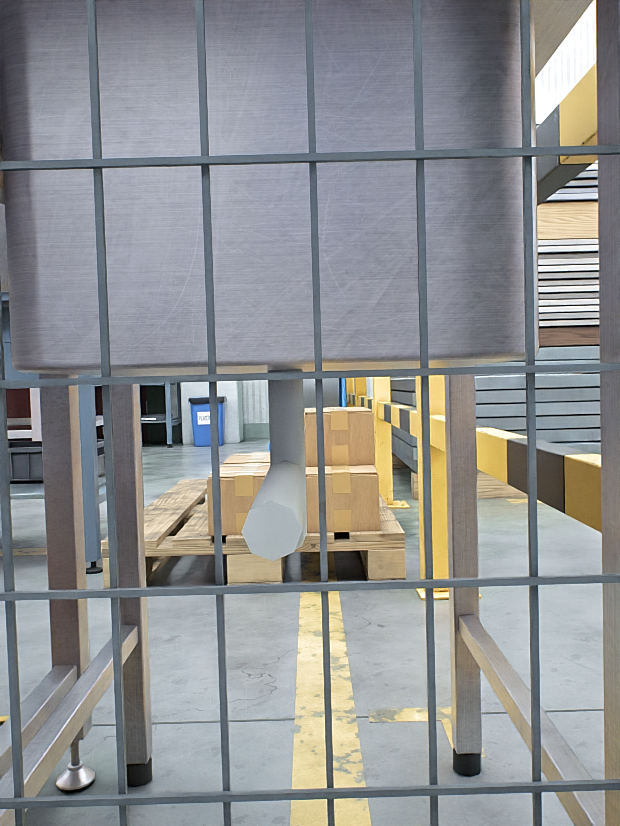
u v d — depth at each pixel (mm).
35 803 342
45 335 515
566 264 3203
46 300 514
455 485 971
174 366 520
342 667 1374
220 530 340
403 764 1023
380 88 509
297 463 727
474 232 514
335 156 330
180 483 2969
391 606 1737
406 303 515
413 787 344
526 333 338
